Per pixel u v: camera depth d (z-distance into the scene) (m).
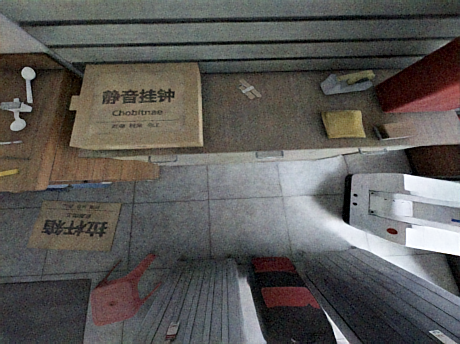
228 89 0.496
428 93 0.373
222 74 0.511
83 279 1.015
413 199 0.797
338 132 0.453
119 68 0.433
